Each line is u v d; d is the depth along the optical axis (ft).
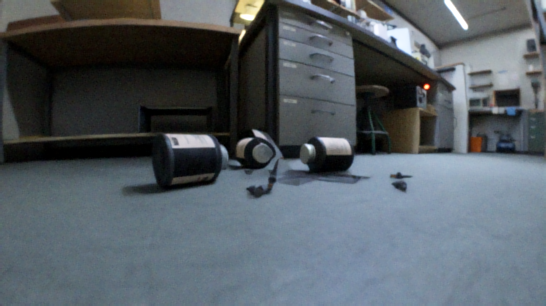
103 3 3.185
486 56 8.689
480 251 0.299
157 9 3.995
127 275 0.284
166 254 0.376
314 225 0.554
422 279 0.269
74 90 3.799
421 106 4.692
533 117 5.688
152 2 3.676
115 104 4.361
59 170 1.490
